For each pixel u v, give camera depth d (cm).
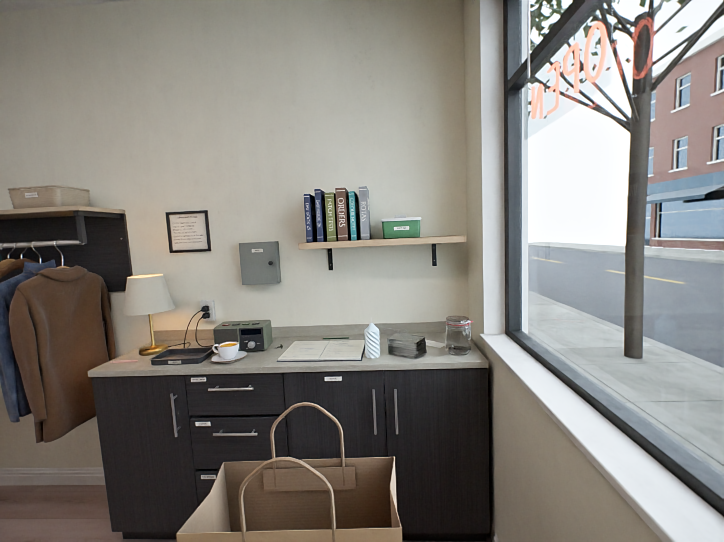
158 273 198.2
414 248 188.7
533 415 108.7
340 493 44.6
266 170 188.7
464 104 179.5
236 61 183.5
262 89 184.3
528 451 114.0
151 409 158.4
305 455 156.6
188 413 158.0
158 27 183.9
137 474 162.3
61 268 171.2
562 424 85.9
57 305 167.5
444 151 182.5
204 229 193.5
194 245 194.8
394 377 150.4
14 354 157.3
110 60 187.1
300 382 153.0
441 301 190.9
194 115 187.7
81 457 213.4
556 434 93.9
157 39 184.5
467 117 175.5
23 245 171.1
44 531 180.1
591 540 79.1
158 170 191.9
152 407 158.2
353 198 168.9
